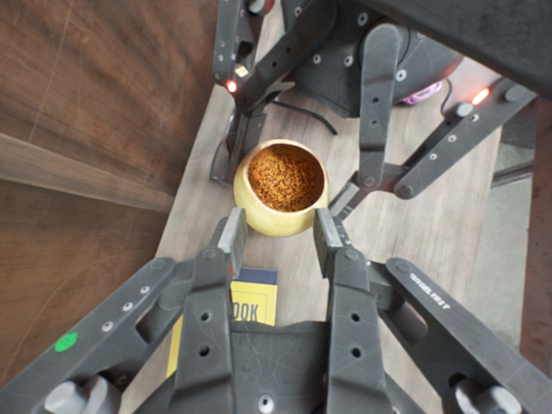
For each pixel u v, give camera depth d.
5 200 0.148
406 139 0.280
